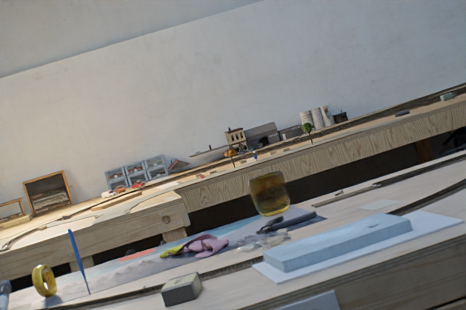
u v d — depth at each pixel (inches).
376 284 63.18
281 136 183.46
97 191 182.76
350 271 63.04
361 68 187.92
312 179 188.20
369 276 63.11
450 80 190.00
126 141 183.16
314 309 62.55
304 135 181.16
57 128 181.65
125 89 182.92
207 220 186.09
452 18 189.78
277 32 185.92
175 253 88.96
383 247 66.22
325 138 162.35
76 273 95.95
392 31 188.46
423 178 91.19
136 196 159.29
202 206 151.61
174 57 183.82
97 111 182.42
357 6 187.57
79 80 181.92
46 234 142.43
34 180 179.54
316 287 62.73
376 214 74.20
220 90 184.94
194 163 184.69
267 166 152.65
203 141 184.79
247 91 185.52
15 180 180.98
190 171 177.16
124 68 182.81
